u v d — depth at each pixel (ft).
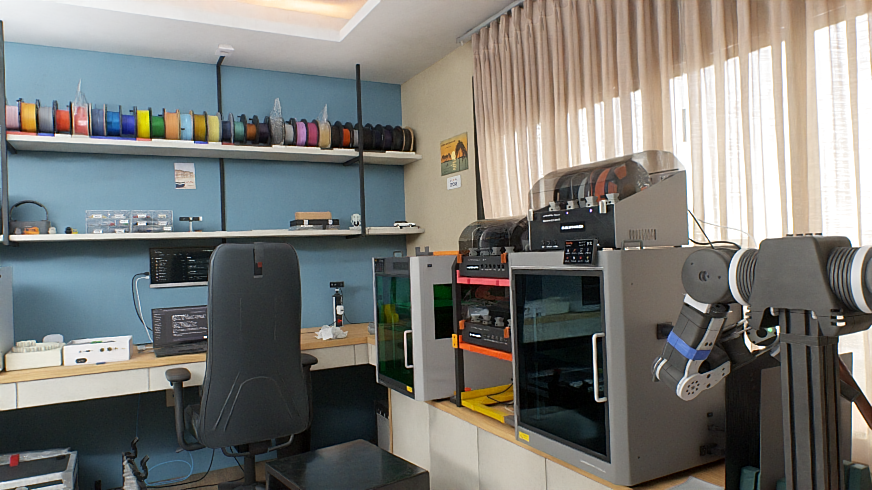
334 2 10.470
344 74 12.525
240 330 8.133
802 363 3.118
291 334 8.532
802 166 5.348
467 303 9.040
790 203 5.358
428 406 8.561
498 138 9.472
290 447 11.198
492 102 9.611
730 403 4.424
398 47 10.996
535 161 8.679
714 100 6.245
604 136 7.383
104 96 10.665
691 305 3.639
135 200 10.854
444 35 10.469
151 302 10.933
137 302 10.825
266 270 8.234
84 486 10.363
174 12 9.331
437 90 11.897
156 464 10.901
